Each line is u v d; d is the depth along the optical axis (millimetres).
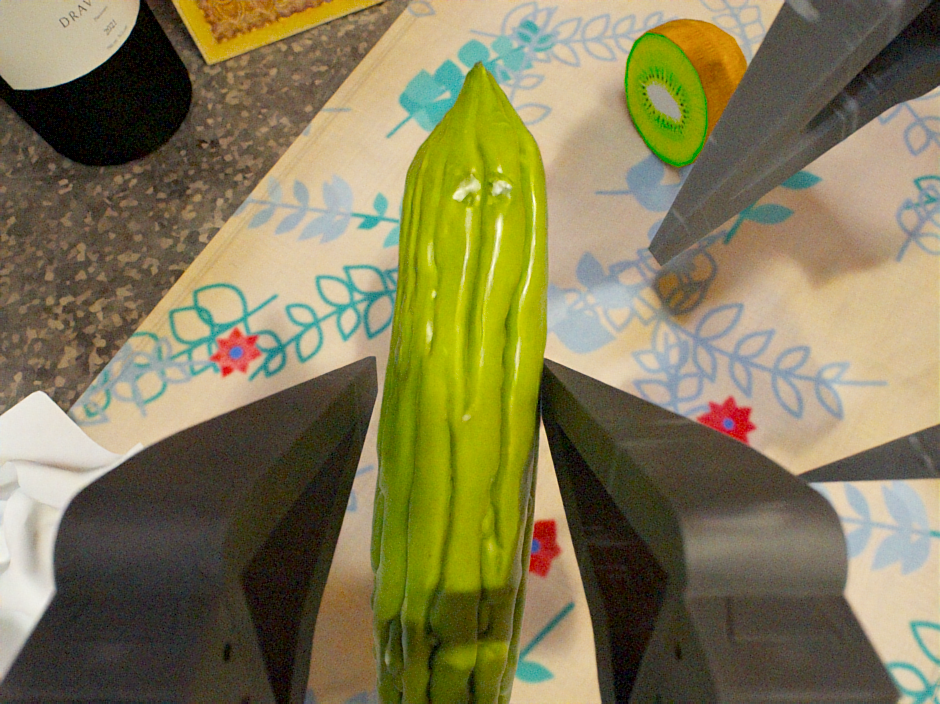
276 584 105
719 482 80
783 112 108
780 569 72
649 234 274
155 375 262
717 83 236
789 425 245
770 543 72
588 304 265
